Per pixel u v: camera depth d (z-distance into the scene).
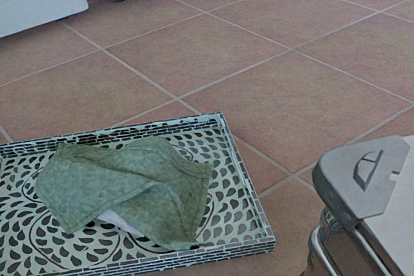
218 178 0.766
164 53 1.135
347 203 0.320
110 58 1.137
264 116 0.902
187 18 1.291
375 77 0.982
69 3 1.245
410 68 1.000
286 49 1.106
